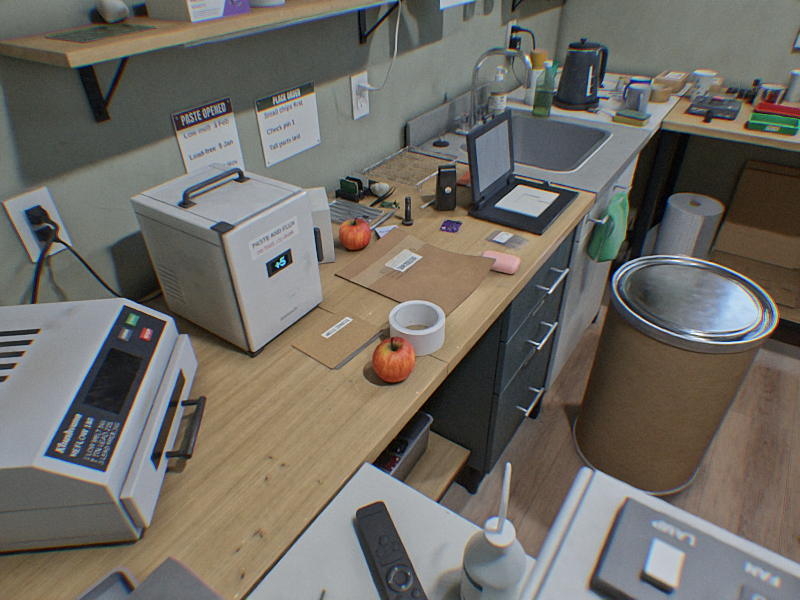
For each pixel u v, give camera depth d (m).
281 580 0.621
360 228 1.189
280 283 0.927
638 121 1.861
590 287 1.956
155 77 0.982
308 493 0.715
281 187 0.920
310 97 1.324
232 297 0.871
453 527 0.670
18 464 0.557
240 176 0.940
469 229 1.295
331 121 1.421
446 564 0.632
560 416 1.974
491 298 1.063
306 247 0.954
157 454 0.692
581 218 1.386
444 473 1.507
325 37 1.303
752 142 1.796
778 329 2.341
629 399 1.528
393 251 1.204
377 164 1.662
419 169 1.529
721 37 2.186
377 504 0.679
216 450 0.776
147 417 0.709
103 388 0.670
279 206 0.866
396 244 1.221
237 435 0.798
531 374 1.623
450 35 1.764
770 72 2.151
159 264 0.966
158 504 0.706
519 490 1.727
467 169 1.596
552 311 1.578
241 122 1.179
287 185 0.925
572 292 1.710
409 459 1.458
